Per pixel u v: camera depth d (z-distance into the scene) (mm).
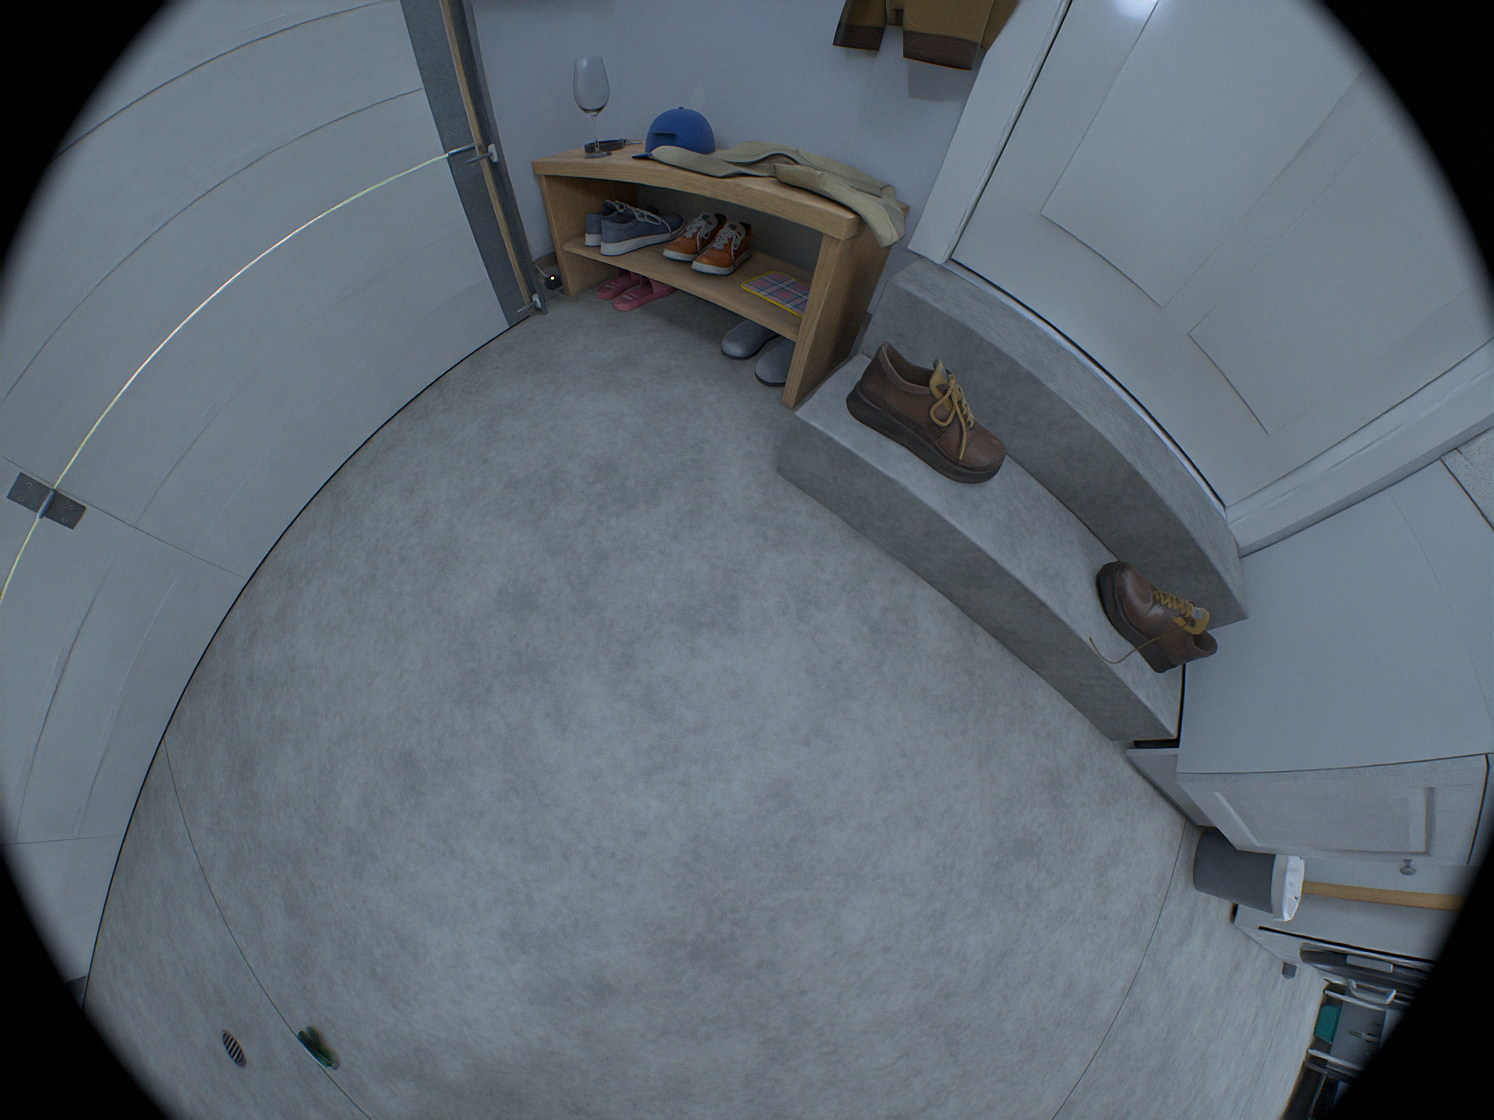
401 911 310
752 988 356
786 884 439
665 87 500
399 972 252
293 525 545
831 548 677
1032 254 475
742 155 468
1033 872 446
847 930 408
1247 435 333
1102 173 267
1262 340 218
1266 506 333
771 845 464
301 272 298
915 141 410
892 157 461
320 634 471
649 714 528
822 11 251
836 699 567
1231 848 322
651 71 466
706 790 491
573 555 616
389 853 351
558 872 406
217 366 233
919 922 414
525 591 579
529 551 608
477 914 346
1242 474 378
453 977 280
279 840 278
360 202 311
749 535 669
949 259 616
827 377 880
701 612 603
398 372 642
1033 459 567
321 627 477
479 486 649
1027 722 573
